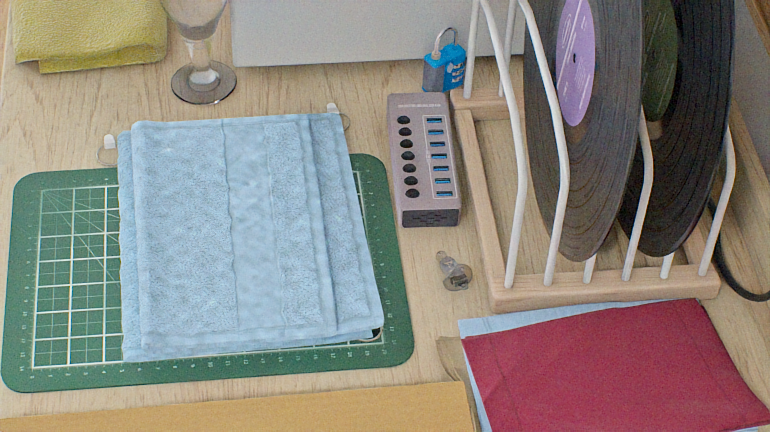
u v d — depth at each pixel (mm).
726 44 957
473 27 1191
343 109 1262
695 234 1156
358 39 1265
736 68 1298
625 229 1161
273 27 1244
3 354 1067
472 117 1253
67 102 1255
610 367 1063
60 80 1273
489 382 1049
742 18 1275
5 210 1167
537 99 1192
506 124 1257
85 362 1065
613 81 999
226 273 1107
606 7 1014
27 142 1220
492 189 1204
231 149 1197
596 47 1036
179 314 1078
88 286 1114
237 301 1089
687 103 1027
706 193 992
